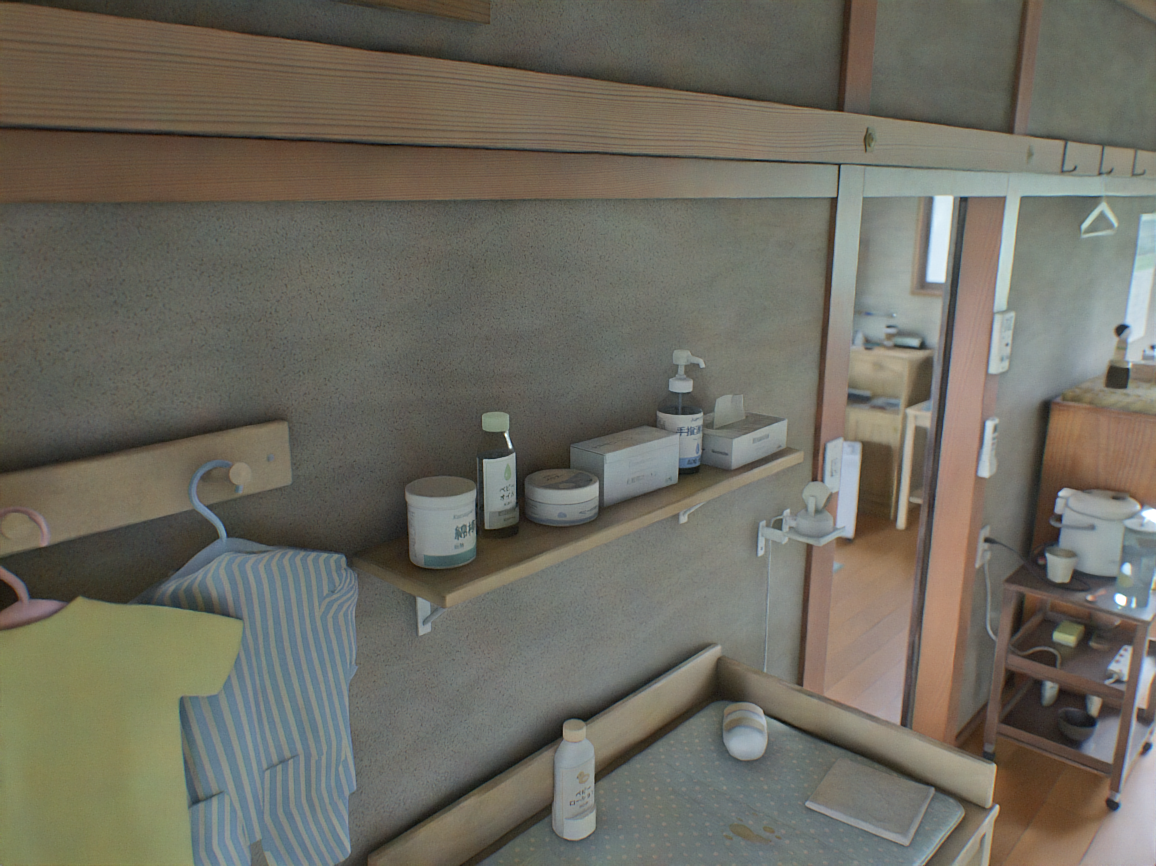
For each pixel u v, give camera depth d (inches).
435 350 45.41
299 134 36.26
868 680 136.86
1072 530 113.18
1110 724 117.92
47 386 32.73
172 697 34.56
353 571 44.02
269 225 37.88
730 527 69.08
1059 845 102.58
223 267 36.74
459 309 46.09
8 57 28.67
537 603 54.30
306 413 40.66
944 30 81.59
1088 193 120.71
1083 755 109.62
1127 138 131.85
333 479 42.30
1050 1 99.73
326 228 39.83
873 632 151.68
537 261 49.52
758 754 58.77
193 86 32.95
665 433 52.62
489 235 46.71
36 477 31.84
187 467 35.78
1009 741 121.89
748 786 56.90
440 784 50.88
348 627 41.80
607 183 51.85
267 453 38.22
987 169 89.92
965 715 121.65
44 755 31.46
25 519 29.27
